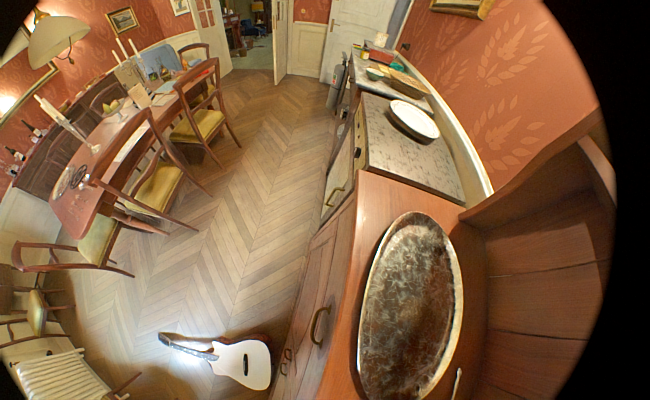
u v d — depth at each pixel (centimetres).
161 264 103.6
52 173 69.3
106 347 62.6
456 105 41.7
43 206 72.8
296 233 120.1
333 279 36.6
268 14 385.7
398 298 22.2
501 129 22.7
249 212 125.6
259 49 327.6
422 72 63.5
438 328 19.1
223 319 91.9
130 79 154.1
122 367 58.7
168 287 97.0
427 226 27.4
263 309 96.8
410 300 21.9
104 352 59.6
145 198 77.2
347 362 18.2
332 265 41.1
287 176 140.8
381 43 73.4
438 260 24.8
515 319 11.0
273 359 78.4
